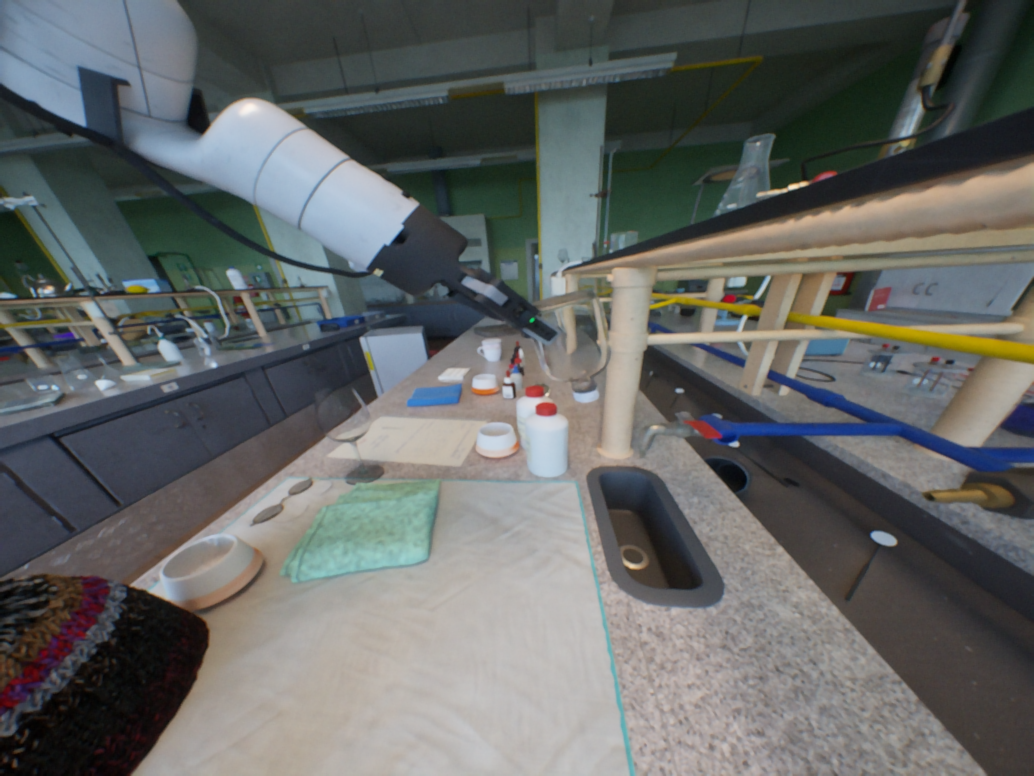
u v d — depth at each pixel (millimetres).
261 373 1884
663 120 4505
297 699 278
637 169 5045
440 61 2866
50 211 3755
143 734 251
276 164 182
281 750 248
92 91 154
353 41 2750
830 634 306
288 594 375
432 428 784
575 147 2992
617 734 247
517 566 395
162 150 177
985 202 90
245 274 6566
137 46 151
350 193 197
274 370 1977
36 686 203
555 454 542
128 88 162
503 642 313
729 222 217
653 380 1287
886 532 513
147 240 6413
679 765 230
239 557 379
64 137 3049
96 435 1179
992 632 370
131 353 1640
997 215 90
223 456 1646
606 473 573
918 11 2471
